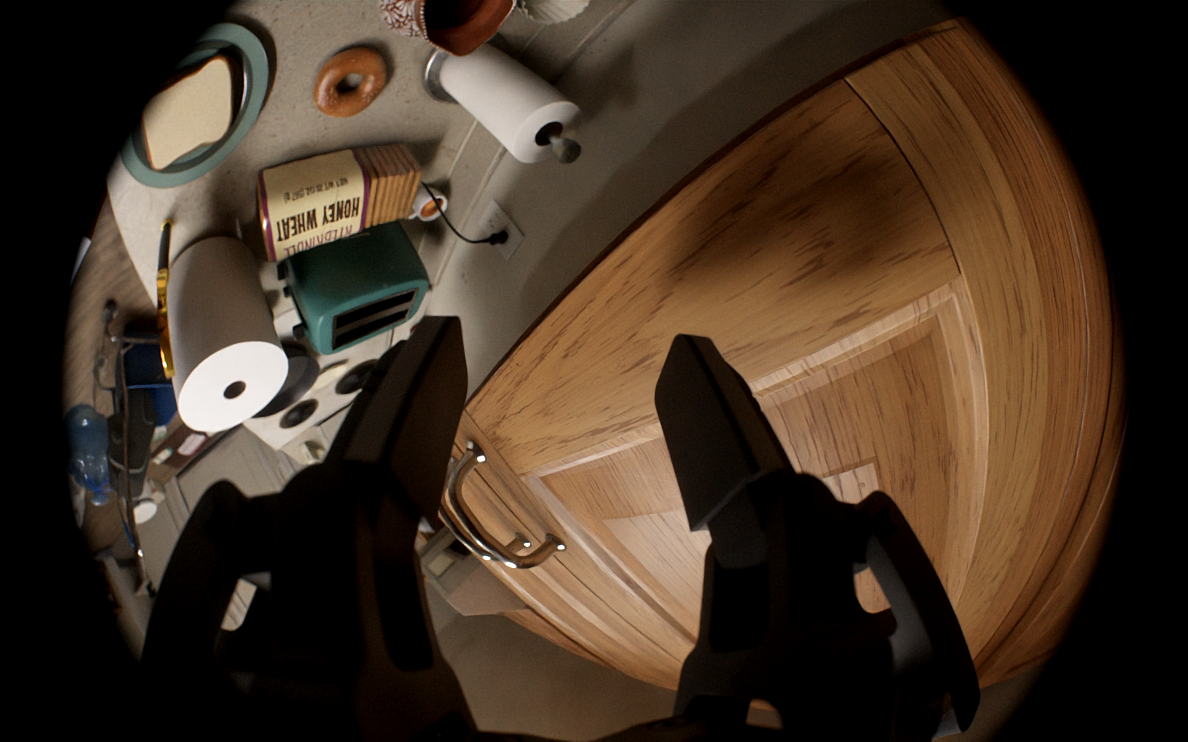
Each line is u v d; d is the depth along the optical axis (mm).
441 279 678
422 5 73
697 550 140
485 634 1539
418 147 353
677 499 130
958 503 56
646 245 81
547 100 223
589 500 172
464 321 707
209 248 137
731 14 140
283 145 154
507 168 431
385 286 404
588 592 261
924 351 53
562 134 287
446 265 634
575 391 126
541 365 129
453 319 53
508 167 429
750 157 53
